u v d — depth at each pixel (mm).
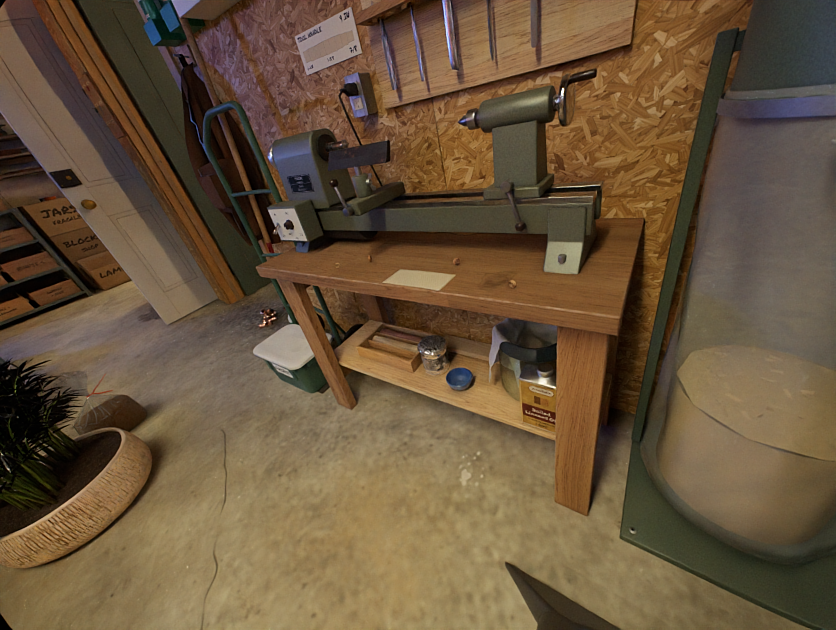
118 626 896
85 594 983
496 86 808
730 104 431
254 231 1603
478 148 915
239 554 985
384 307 1473
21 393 1082
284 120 1255
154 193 2300
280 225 1025
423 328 1485
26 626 932
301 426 1372
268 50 1120
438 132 952
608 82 693
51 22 1761
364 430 1289
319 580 886
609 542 831
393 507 1010
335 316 1857
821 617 649
